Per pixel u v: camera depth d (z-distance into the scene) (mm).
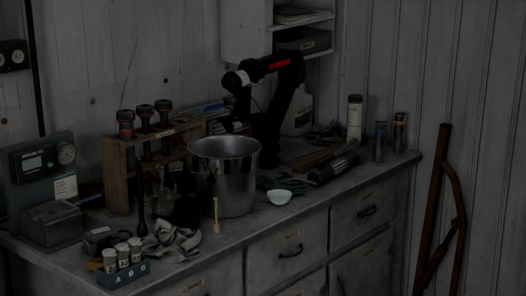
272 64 2561
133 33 2531
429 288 3032
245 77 2453
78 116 2446
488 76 2632
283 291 2452
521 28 2515
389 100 2920
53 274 2049
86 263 2039
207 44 2799
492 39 2587
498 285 2821
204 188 2272
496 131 2664
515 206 2691
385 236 2867
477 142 2718
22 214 2156
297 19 2759
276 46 2760
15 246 2151
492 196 2740
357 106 2713
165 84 2691
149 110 2312
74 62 2386
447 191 2858
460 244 2796
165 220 2141
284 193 2434
